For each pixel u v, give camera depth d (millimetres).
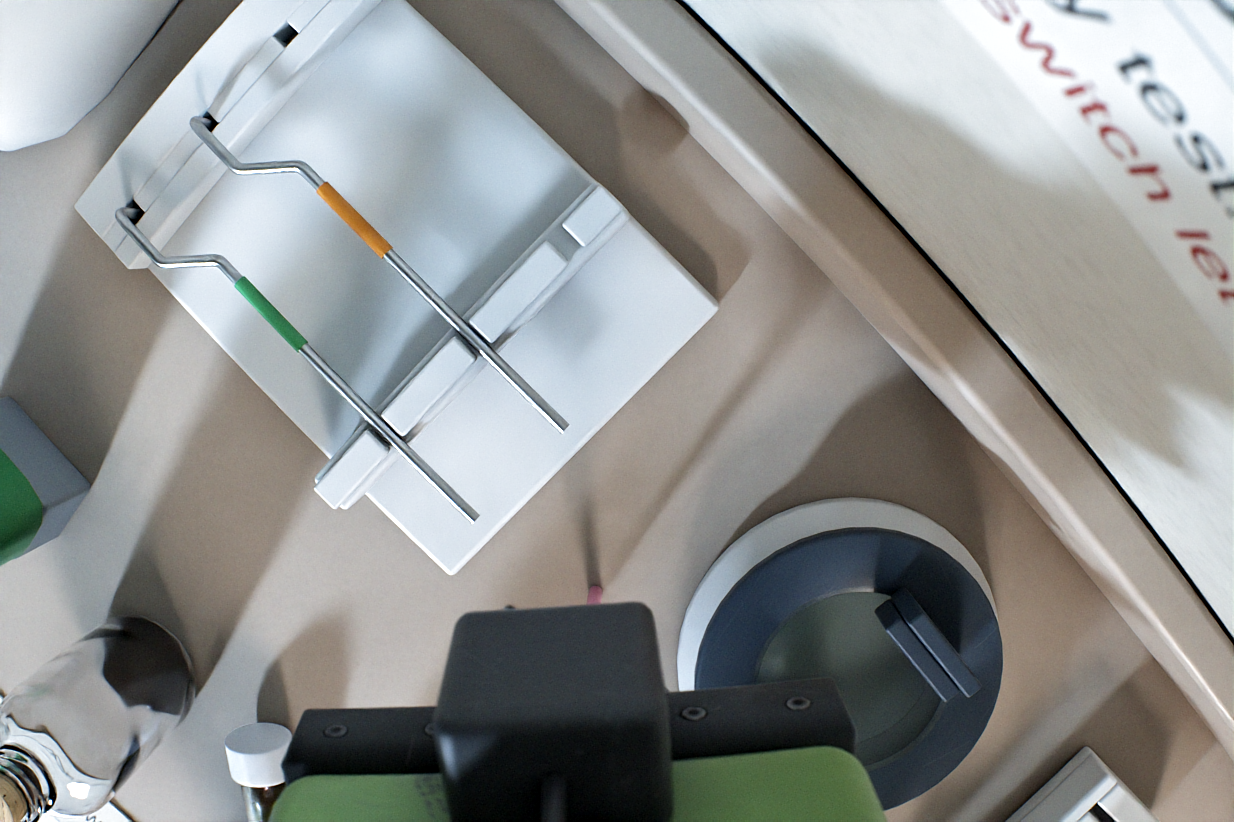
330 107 273
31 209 286
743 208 284
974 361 238
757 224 284
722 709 176
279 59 260
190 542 299
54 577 302
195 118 252
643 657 151
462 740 137
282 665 304
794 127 232
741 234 285
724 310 288
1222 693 250
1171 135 89
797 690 180
